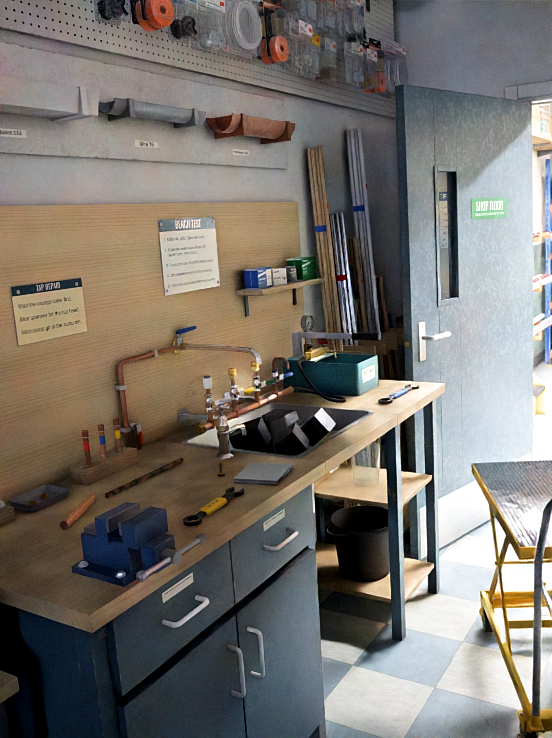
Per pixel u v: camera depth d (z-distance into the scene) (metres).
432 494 2.905
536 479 2.437
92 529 1.431
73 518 1.677
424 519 3.250
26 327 1.869
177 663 1.505
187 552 1.498
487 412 3.527
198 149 2.458
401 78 3.871
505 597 2.639
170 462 2.044
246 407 2.454
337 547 2.878
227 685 1.666
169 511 1.722
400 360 3.772
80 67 1.995
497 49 3.592
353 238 3.534
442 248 3.940
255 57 2.710
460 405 3.360
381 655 2.589
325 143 3.250
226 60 2.556
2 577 1.432
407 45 3.819
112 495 1.840
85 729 1.394
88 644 1.319
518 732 2.082
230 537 1.630
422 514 3.236
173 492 1.847
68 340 1.997
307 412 2.619
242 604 1.726
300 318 3.088
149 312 2.275
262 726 1.808
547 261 7.128
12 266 1.828
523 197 3.566
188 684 1.539
